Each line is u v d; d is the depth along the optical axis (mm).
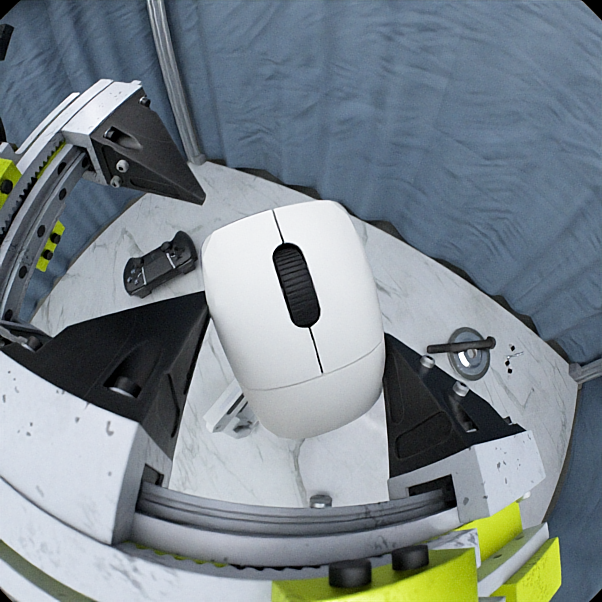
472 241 366
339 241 75
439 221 369
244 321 72
